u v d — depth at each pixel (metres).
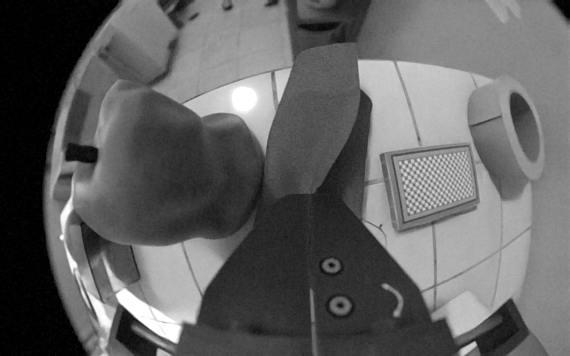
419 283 0.161
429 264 0.161
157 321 0.129
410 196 0.140
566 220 0.114
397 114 0.149
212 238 0.107
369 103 0.135
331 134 0.115
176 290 0.132
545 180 0.151
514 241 0.181
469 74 0.158
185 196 0.060
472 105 0.150
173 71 0.845
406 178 0.139
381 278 0.059
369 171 0.149
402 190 0.139
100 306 0.099
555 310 0.103
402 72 0.148
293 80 0.116
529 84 0.128
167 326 0.130
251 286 0.052
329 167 0.098
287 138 0.122
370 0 0.403
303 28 0.740
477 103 0.142
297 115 0.118
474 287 0.173
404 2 0.284
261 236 0.070
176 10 0.703
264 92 0.135
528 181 0.180
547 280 0.140
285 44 0.956
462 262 0.167
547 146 0.135
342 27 0.765
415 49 0.356
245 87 0.132
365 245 0.071
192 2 0.741
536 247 0.175
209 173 0.078
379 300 0.052
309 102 0.115
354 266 0.063
